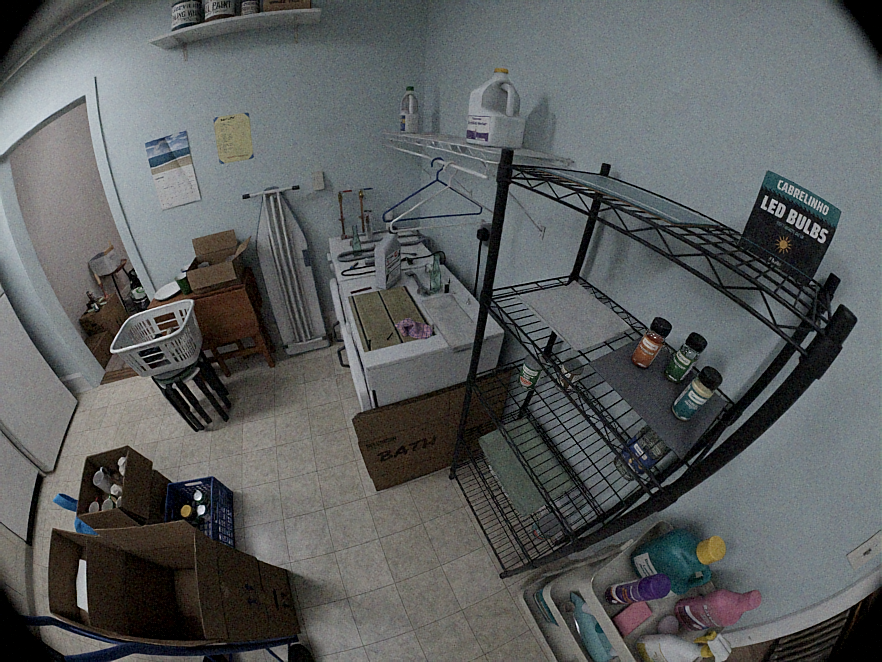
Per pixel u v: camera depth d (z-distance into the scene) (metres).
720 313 0.481
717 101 0.346
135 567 0.466
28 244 0.787
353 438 1.604
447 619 0.895
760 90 0.254
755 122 0.295
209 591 0.439
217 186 1.365
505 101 0.739
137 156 1.008
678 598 0.461
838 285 0.217
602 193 0.379
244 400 1.718
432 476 1.457
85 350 1.437
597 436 0.913
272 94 1.206
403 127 1.383
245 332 1.674
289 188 1.528
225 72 1.009
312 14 0.915
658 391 0.473
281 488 1.304
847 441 0.204
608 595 0.500
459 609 0.932
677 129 0.454
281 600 0.783
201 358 1.401
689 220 0.321
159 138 1.027
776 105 0.240
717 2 0.216
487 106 0.727
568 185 0.398
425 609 0.927
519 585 1.014
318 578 0.983
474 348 0.838
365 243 1.727
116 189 1.027
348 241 1.748
